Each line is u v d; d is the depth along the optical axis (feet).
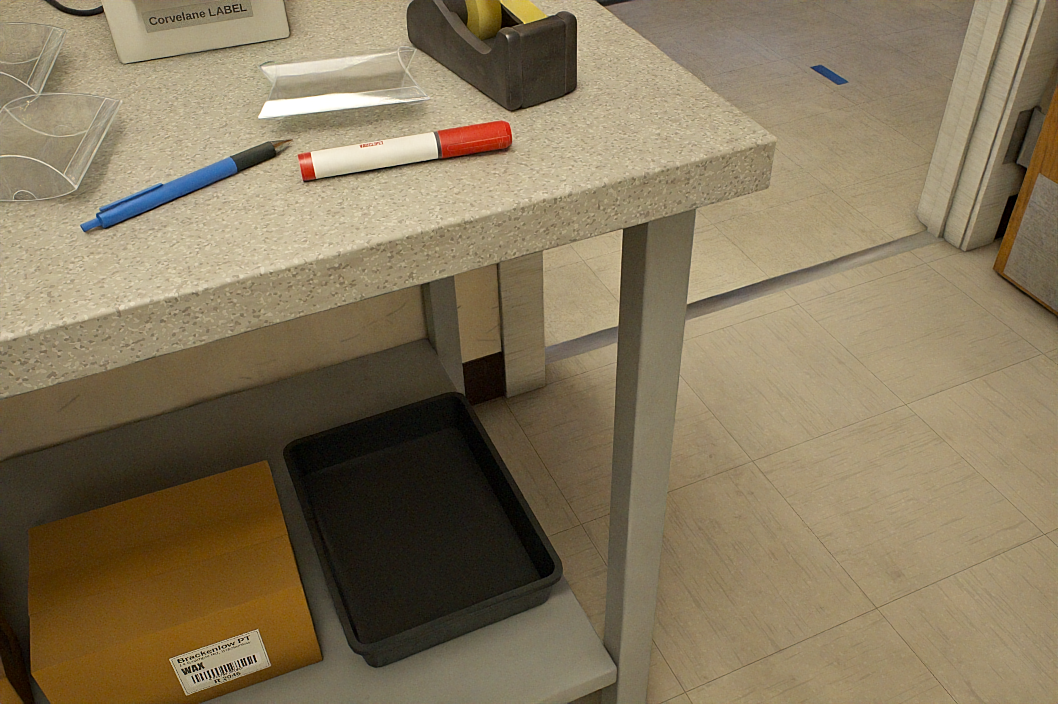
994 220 6.459
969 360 5.726
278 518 3.510
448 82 2.358
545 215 1.986
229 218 1.928
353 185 2.011
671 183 2.073
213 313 1.805
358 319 4.863
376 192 1.988
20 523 4.117
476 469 4.264
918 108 8.070
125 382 4.530
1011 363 5.698
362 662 3.584
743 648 4.332
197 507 3.560
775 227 6.811
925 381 5.600
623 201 2.049
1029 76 5.753
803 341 5.889
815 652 4.309
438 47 2.399
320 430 4.491
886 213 6.910
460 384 5.103
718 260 6.533
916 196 7.067
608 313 6.136
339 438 4.228
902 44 9.008
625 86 2.320
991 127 6.010
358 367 4.813
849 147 7.617
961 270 6.386
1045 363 5.691
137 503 3.581
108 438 4.484
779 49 8.989
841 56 8.847
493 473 4.107
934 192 6.611
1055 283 5.893
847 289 6.263
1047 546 4.710
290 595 3.304
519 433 5.364
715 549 4.743
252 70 2.435
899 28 9.277
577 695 3.541
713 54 8.942
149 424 4.547
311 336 4.807
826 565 4.657
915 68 8.629
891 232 6.732
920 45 8.983
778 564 4.667
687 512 4.919
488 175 2.028
